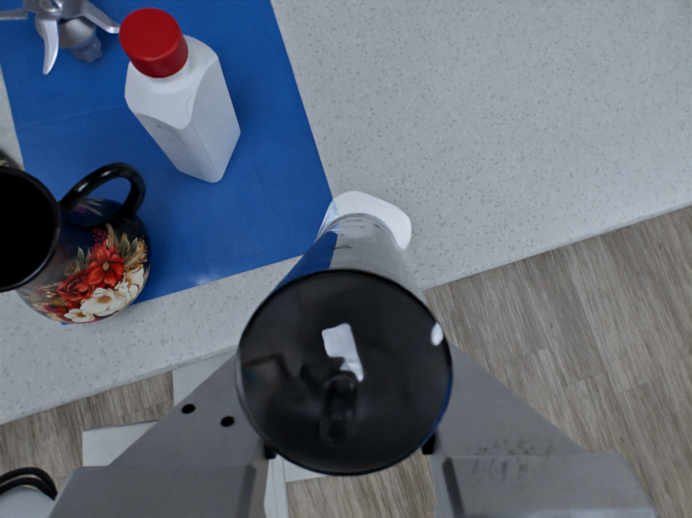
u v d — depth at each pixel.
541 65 0.467
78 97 0.408
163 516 0.066
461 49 0.460
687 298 1.429
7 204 0.275
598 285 1.403
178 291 0.393
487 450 0.078
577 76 0.470
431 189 0.433
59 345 0.377
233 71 0.428
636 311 1.404
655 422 1.357
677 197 0.461
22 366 0.371
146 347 0.384
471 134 0.447
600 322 1.385
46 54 0.350
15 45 0.409
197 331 0.390
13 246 0.317
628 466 0.073
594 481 0.070
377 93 0.442
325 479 1.230
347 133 0.433
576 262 1.406
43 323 0.378
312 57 0.440
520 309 1.364
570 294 1.388
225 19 0.436
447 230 0.429
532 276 1.384
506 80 0.460
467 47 0.461
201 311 0.393
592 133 0.462
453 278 0.424
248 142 0.419
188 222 0.402
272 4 0.444
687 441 1.359
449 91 0.451
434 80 0.451
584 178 0.453
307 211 0.416
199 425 0.084
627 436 1.341
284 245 0.408
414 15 0.460
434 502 1.253
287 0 0.447
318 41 0.444
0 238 0.290
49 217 0.354
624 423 1.346
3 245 0.295
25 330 0.375
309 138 0.427
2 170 0.247
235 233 0.406
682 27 0.494
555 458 0.074
